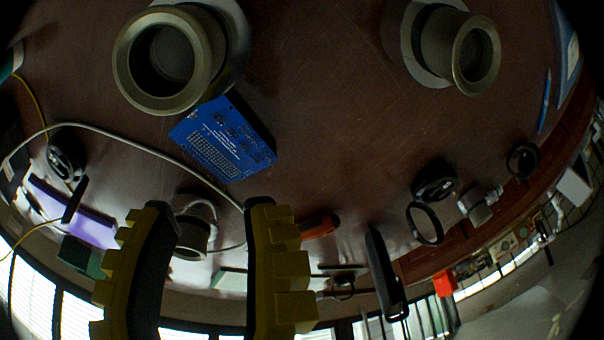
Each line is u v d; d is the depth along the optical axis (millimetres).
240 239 263
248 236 66
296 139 147
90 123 102
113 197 173
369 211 239
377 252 225
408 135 152
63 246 253
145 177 157
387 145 159
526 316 1139
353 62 105
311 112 131
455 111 132
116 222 215
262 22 84
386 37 80
